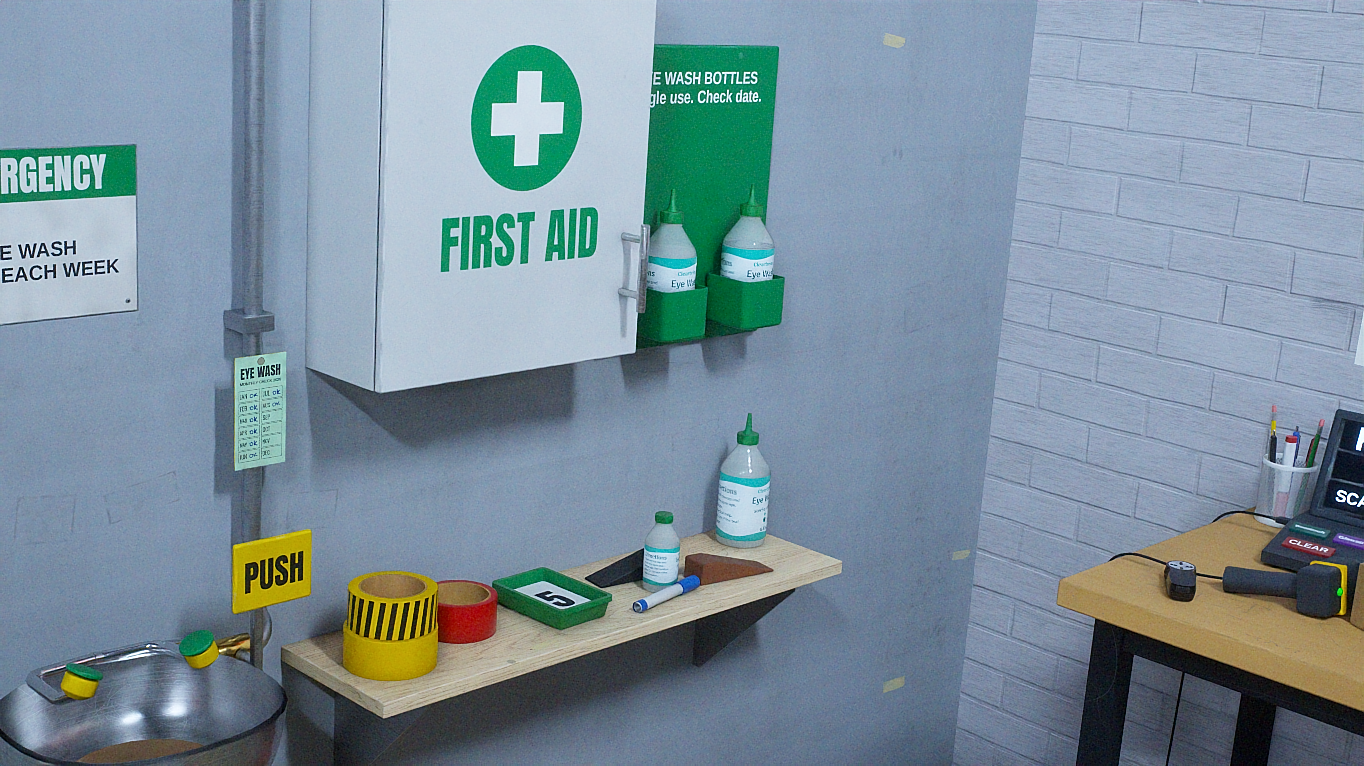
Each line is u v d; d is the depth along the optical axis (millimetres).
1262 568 2493
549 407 2373
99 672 1760
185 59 1876
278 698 1872
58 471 1875
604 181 2150
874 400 2899
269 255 2005
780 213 2626
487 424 2300
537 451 2375
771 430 2723
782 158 2602
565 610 2230
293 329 2051
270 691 1891
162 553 1990
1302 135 2689
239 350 2004
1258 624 2273
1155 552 2531
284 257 2020
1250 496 2828
